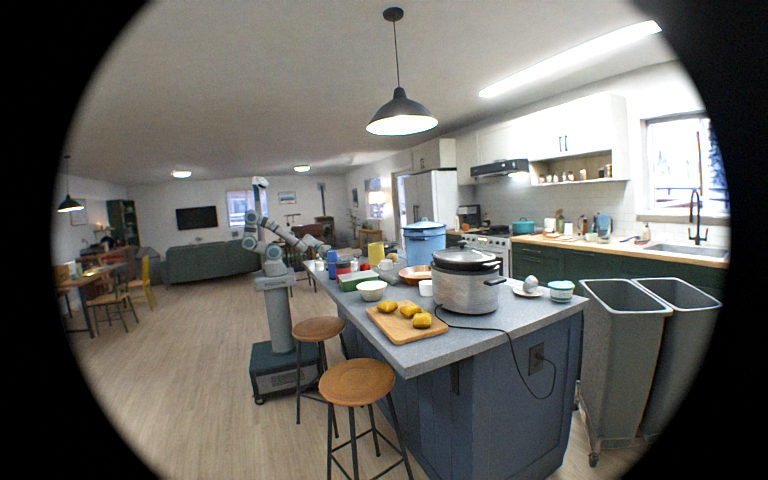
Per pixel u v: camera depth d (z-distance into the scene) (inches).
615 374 45.93
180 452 58.59
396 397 63.58
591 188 109.77
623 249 80.97
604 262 86.56
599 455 51.12
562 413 48.22
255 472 55.00
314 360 81.88
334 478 53.90
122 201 268.38
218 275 220.71
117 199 244.64
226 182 336.13
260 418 72.53
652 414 46.15
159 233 309.33
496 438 41.22
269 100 105.24
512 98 122.63
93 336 120.01
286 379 79.59
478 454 39.57
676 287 54.70
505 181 149.85
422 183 167.47
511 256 121.48
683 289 52.21
